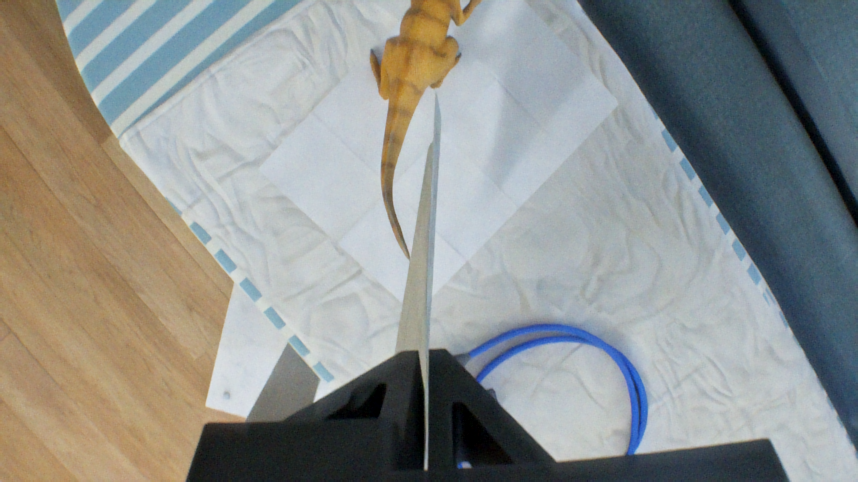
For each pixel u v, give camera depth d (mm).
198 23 386
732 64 533
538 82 414
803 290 583
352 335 429
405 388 105
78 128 1223
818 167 559
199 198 402
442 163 416
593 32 413
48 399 1306
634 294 446
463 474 72
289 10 390
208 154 399
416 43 319
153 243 1279
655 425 466
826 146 590
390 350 433
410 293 270
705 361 462
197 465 75
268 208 409
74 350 1295
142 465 1354
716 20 525
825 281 578
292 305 420
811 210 564
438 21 323
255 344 1324
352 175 411
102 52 382
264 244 412
